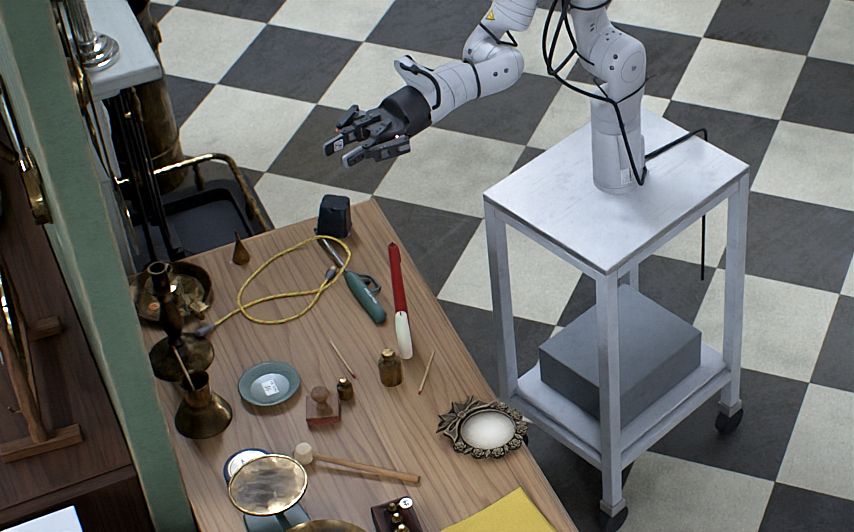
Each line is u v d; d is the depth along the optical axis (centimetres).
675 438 381.3
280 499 253.3
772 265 422.4
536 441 381.3
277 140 461.9
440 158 455.2
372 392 283.4
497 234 333.1
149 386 248.3
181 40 496.9
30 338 278.7
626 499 368.7
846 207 438.0
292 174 451.2
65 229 225.6
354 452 273.8
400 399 282.2
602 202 325.6
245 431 277.5
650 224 320.7
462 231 433.5
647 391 354.8
